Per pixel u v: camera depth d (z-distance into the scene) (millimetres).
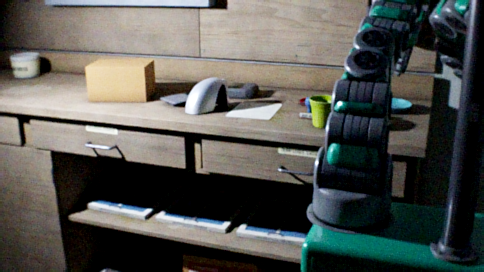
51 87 2222
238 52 2227
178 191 2324
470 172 904
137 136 1843
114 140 1881
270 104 1930
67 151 1970
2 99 2035
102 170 2339
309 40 2112
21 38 2587
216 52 2260
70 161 2119
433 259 957
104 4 2287
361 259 986
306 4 2073
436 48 1316
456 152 912
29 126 2023
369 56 1144
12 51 2602
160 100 1998
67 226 2139
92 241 2317
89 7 2404
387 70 1132
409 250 989
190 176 2473
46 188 2061
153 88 2078
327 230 1068
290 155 1671
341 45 2075
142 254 2440
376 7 1279
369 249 995
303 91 2126
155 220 2085
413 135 1592
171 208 2145
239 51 2224
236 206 2166
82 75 2451
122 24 2372
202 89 1813
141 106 1917
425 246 1002
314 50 2117
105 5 2373
